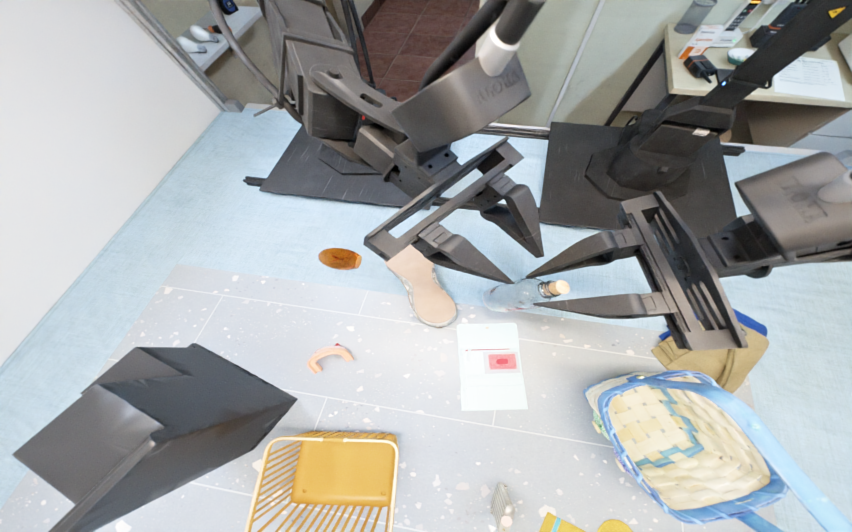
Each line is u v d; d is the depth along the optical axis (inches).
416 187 7.53
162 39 22.30
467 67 3.75
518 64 4.19
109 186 22.03
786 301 19.37
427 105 4.14
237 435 13.35
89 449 9.49
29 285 19.16
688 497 12.54
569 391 17.27
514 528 14.59
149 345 19.08
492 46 3.55
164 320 19.81
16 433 17.05
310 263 21.50
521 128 26.08
